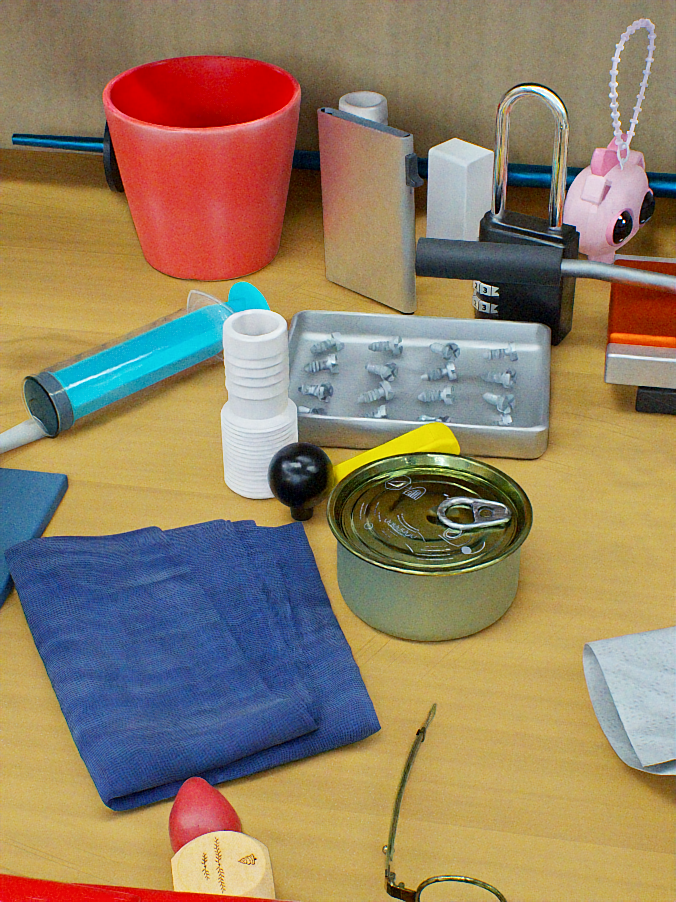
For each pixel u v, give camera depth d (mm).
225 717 550
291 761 543
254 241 839
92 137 940
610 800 532
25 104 986
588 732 559
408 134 766
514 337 776
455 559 585
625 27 891
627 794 534
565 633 604
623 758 538
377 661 591
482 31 907
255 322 656
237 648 585
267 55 939
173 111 874
